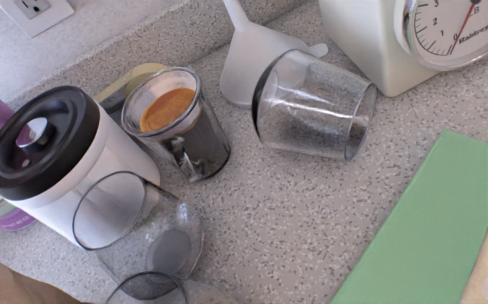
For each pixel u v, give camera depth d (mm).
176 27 524
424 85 385
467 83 366
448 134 334
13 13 484
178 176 446
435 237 289
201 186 423
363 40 374
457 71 379
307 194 366
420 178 321
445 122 352
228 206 394
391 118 378
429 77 384
